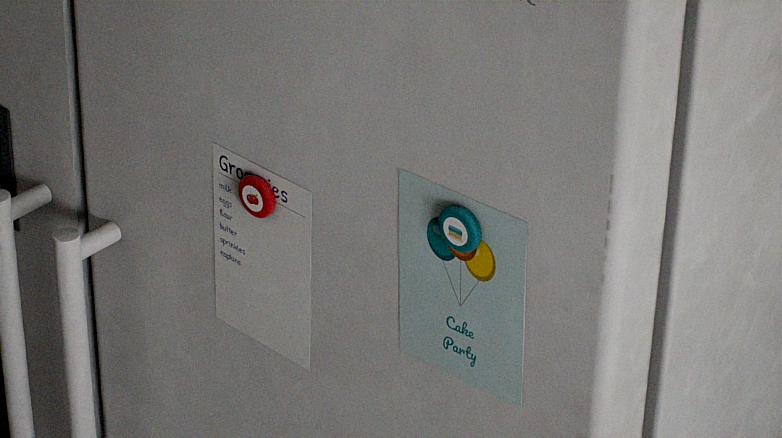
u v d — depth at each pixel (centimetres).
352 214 146.5
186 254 162.1
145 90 157.2
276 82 146.3
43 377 185.0
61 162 168.9
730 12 129.9
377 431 154.7
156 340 169.9
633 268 132.7
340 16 139.1
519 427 143.6
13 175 174.4
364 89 140.4
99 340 176.1
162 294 166.6
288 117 147.0
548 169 131.7
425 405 149.6
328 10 139.6
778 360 156.5
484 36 130.8
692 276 139.7
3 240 169.3
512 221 135.8
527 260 136.4
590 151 128.6
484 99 133.0
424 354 147.3
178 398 171.2
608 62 124.6
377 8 136.3
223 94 150.9
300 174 148.6
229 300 160.6
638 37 122.8
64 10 160.5
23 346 175.9
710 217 138.4
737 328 148.5
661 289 139.1
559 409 140.1
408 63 136.5
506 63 130.4
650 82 125.4
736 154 137.9
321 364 156.0
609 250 131.1
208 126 153.7
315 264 151.6
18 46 166.5
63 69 163.5
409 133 139.1
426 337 146.4
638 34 122.7
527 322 138.8
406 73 137.0
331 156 145.5
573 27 125.4
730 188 139.1
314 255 151.3
